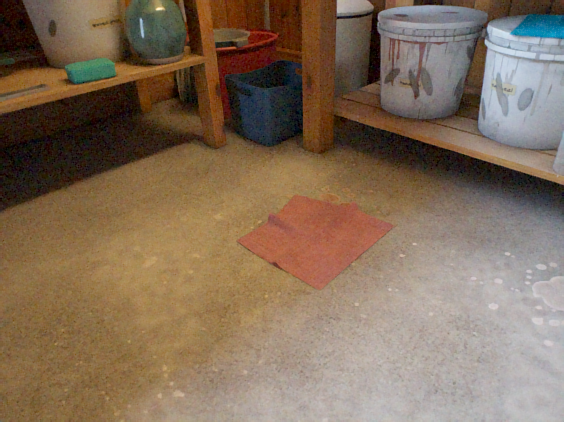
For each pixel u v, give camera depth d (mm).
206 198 1166
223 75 1548
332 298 837
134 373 710
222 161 1350
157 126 1612
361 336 758
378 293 844
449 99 1222
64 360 737
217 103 1360
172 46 1175
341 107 1350
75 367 724
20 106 978
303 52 1241
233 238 1011
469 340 743
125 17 1151
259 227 1041
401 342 744
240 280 889
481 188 1161
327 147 1385
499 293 834
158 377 702
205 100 1354
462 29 1097
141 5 1119
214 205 1135
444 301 821
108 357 739
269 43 1593
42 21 1131
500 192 1141
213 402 662
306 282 875
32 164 1376
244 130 1484
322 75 1240
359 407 647
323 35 1183
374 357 720
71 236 1040
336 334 763
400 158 1326
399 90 1231
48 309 839
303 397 663
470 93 1505
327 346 742
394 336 755
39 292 880
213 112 1362
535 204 1088
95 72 1076
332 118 1347
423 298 829
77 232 1053
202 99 1365
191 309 825
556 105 987
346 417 634
